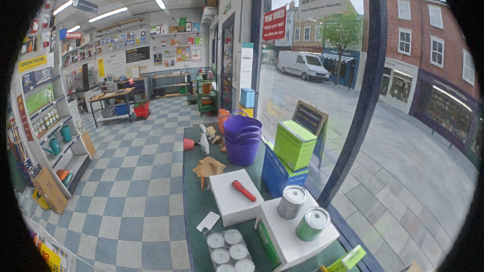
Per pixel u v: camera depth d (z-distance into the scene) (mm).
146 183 1644
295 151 723
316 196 944
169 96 5175
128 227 1050
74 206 928
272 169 940
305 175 784
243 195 810
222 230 730
